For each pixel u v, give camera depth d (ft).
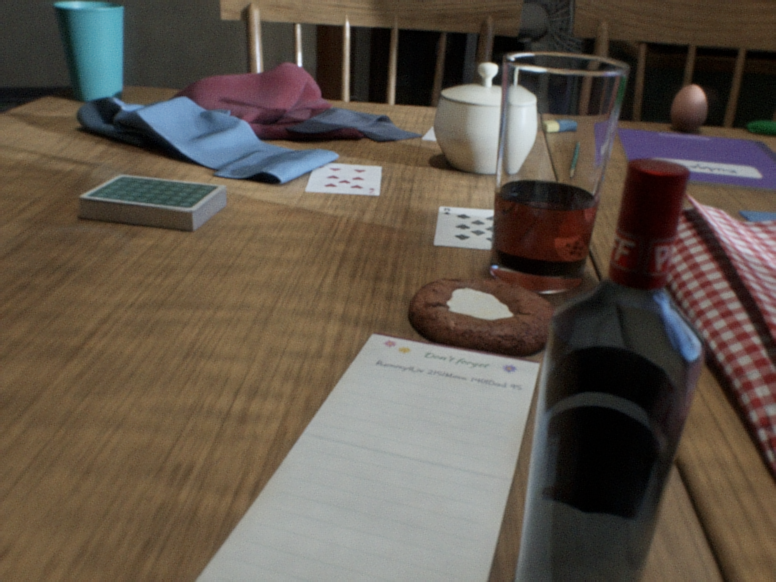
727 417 1.210
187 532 0.917
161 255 1.680
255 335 1.371
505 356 1.306
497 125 2.288
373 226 1.920
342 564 0.856
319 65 8.345
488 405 1.167
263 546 0.872
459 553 0.882
